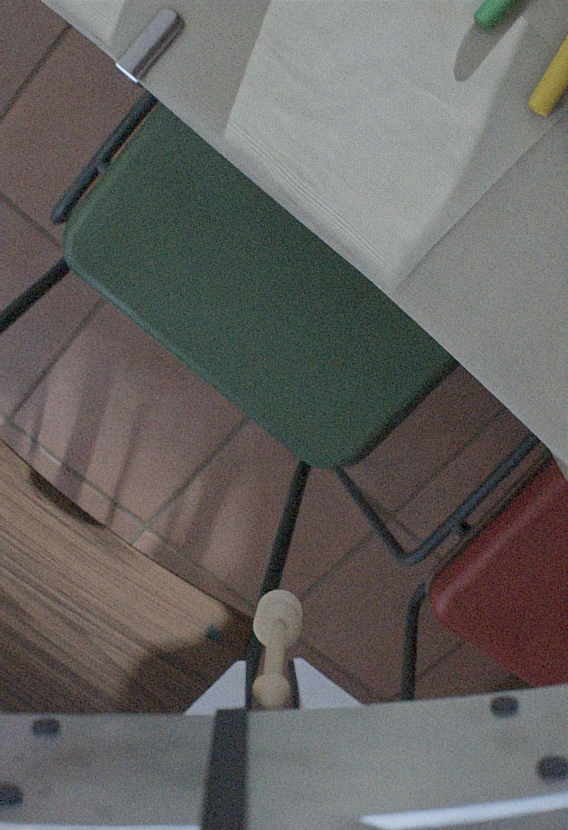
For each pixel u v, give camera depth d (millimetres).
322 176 388
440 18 357
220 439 1264
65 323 1200
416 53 364
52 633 510
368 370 731
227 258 697
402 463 1271
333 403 744
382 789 123
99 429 1264
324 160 385
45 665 490
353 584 1358
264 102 376
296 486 793
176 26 361
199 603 612
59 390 1241
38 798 121
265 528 1321
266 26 362
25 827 112
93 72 1062
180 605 599
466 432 1248
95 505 1315
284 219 683
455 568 831
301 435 757
